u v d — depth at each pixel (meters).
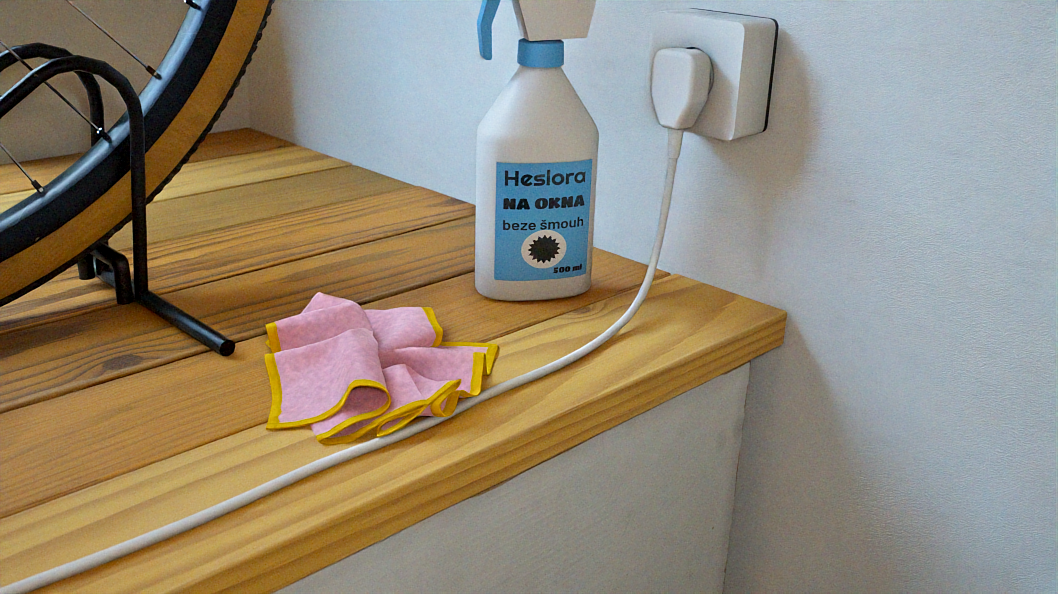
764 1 0.750
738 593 0.905
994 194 0.666
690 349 0.722
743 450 0.863
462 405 0.625
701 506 0.805
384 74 1.086
